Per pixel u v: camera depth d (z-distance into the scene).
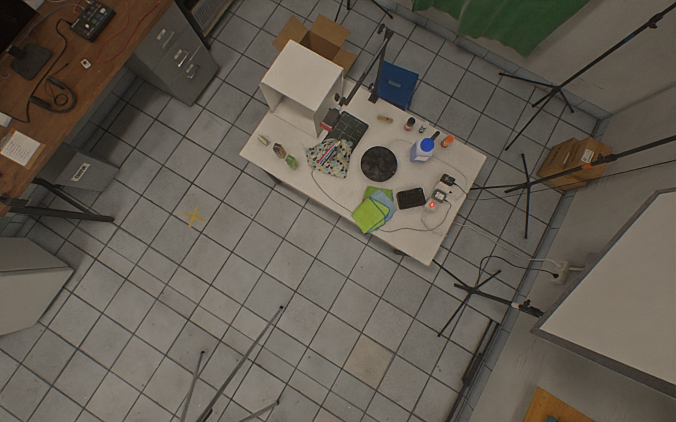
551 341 0.570
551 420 1.160
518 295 2.086
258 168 2.235
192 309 2.067
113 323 2.049
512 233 2.165
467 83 2.358
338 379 1.999
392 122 1.515
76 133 2.156
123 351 2.020
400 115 1.522
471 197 2.207
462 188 1.461
